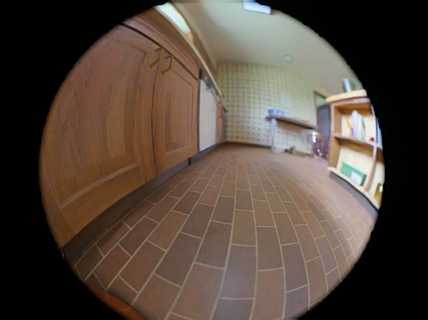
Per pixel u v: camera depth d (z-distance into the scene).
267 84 1.607
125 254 0.128
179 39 0.187
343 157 0.408
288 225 0.243
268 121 1.972
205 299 0.073
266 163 0.956
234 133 2.296
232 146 2.108
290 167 0.860
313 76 0.791
